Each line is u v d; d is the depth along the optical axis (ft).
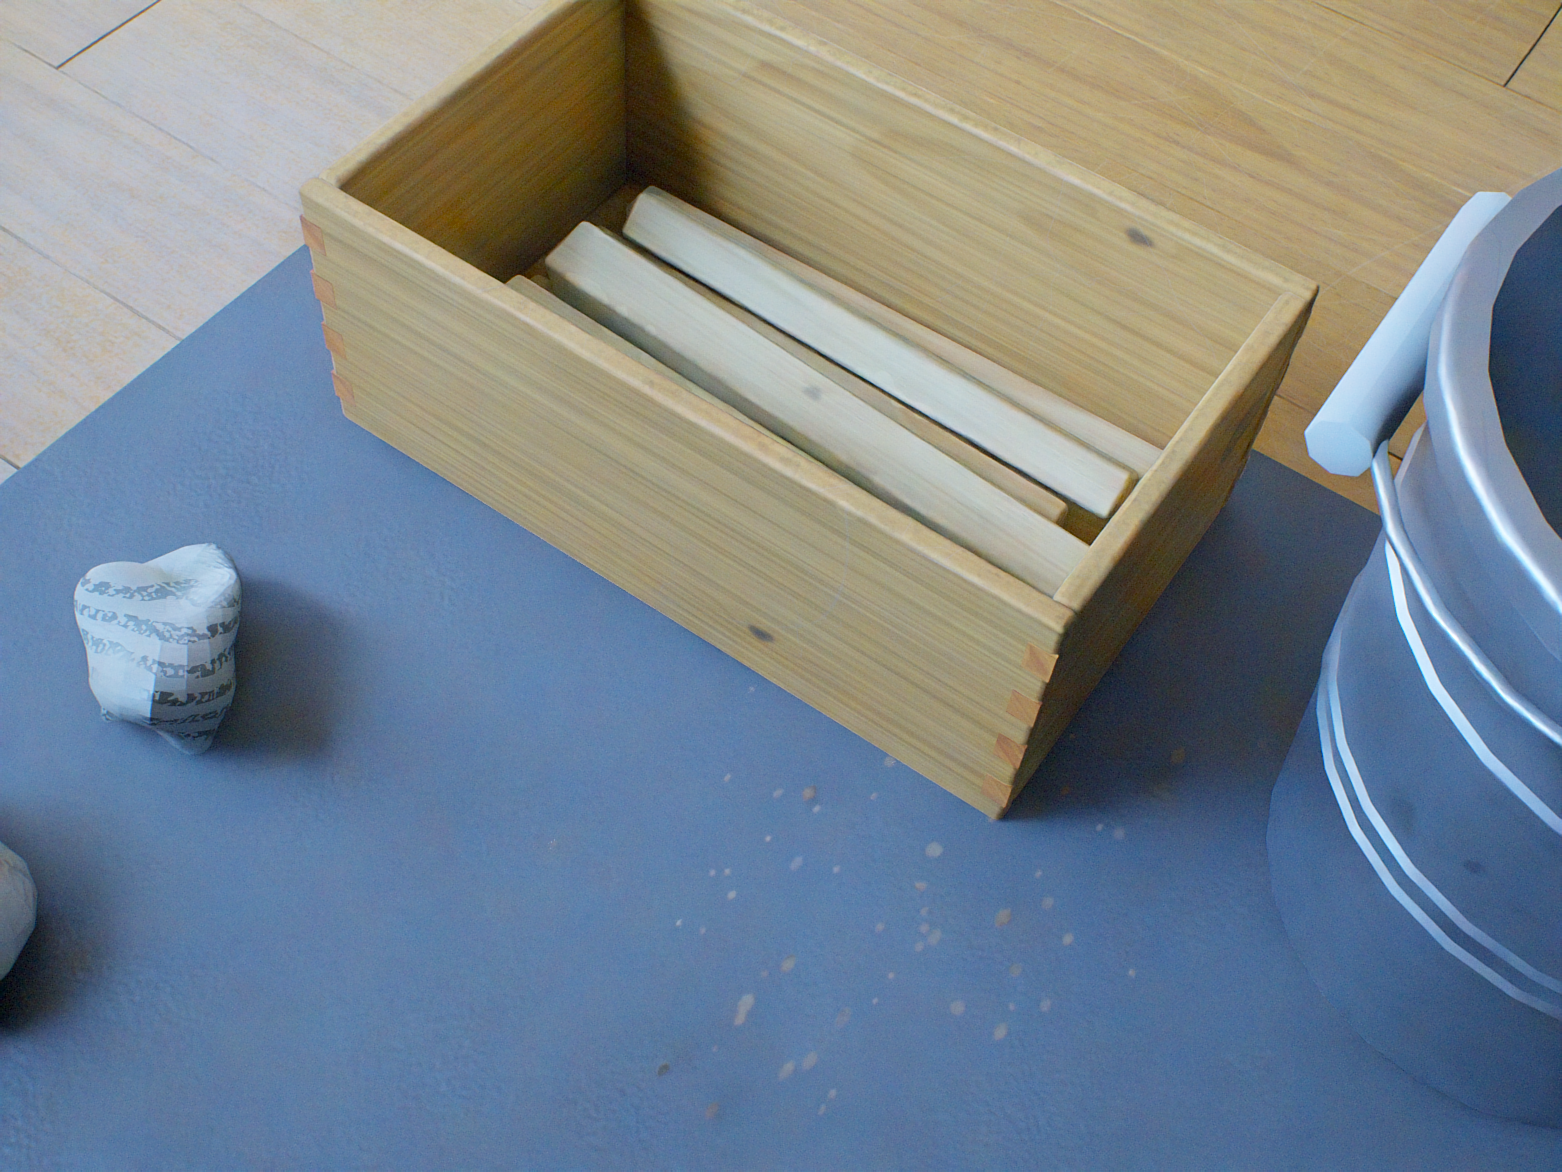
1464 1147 1.564
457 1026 1.568
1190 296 1.766
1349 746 1.453
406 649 1.784
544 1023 1.574
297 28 2.327
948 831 1.708
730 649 1.789
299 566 1.832
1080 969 1.636
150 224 2.111
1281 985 1.640
